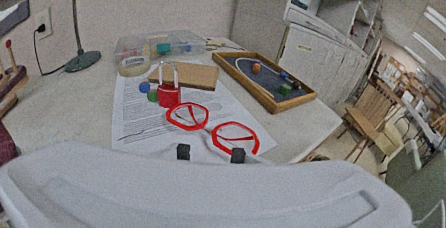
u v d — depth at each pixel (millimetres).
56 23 242
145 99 252
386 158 1250
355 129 1473
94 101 220
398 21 1447
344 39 817
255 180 60
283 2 427
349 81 1506
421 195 275
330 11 838
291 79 418
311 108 333
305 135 255
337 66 924
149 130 203
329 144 1310
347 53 901
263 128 250
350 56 986
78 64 283
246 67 422
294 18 478
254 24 584
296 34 483
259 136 234
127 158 61
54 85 222
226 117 255
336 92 1368
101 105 217
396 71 3342
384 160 1217
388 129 1099
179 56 429
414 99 2738
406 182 442
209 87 300
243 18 630
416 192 326
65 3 224
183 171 61
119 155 62
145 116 221
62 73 270
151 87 283
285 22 454
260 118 269
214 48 538
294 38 493
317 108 339
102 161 52
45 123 141
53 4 183
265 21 529
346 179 57
